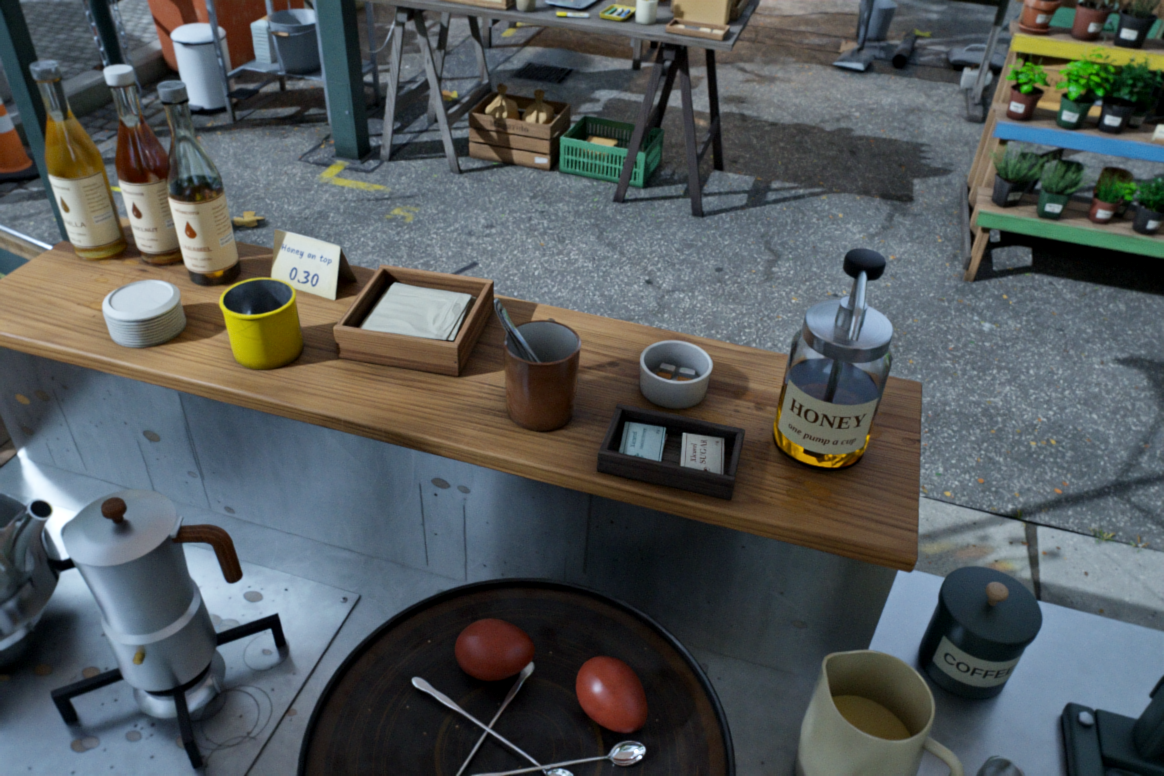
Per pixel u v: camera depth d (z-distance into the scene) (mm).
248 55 5016
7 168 3928
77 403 1152
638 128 3765
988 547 2467
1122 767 957
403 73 5149
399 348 1049
